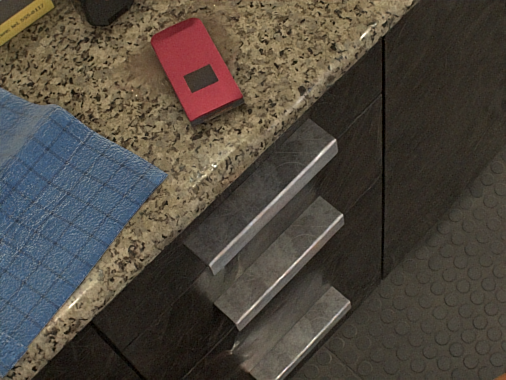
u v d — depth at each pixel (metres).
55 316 0.648
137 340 0.815
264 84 0.715
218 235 0.756
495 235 1.496
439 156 1.191
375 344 1.440
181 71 0.712
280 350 1.150
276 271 0.905
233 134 0.698
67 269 0.661
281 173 0.775
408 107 0.978
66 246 0.670
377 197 1.092
